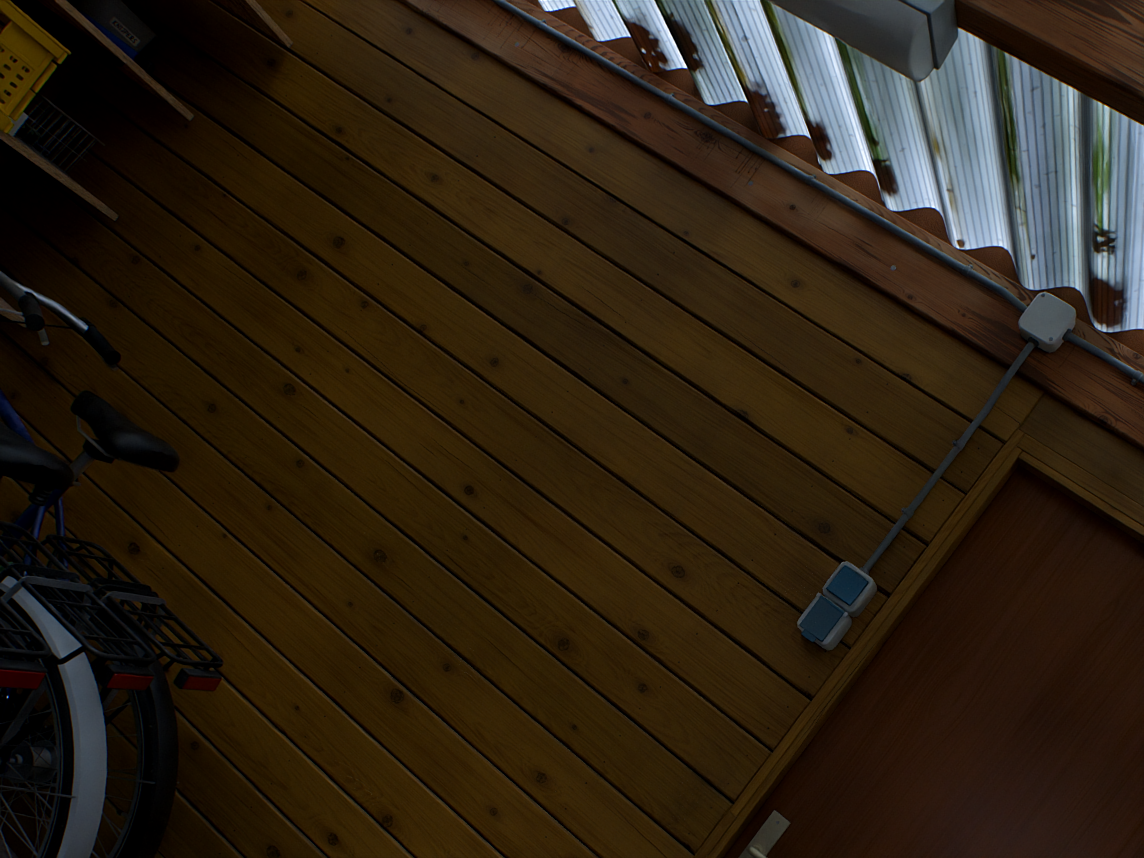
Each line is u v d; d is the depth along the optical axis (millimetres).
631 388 2644
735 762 2412
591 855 2449
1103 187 1919
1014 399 2422
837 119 2433
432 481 2727
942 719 2367
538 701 2547
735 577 2493
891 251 2533
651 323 2665
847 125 2450
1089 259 2205
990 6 1485
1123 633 2314
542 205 2801
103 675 2000
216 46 3157
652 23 2629
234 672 2750
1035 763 2305
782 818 2399
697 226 2686
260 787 2672
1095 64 1441
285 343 2905
